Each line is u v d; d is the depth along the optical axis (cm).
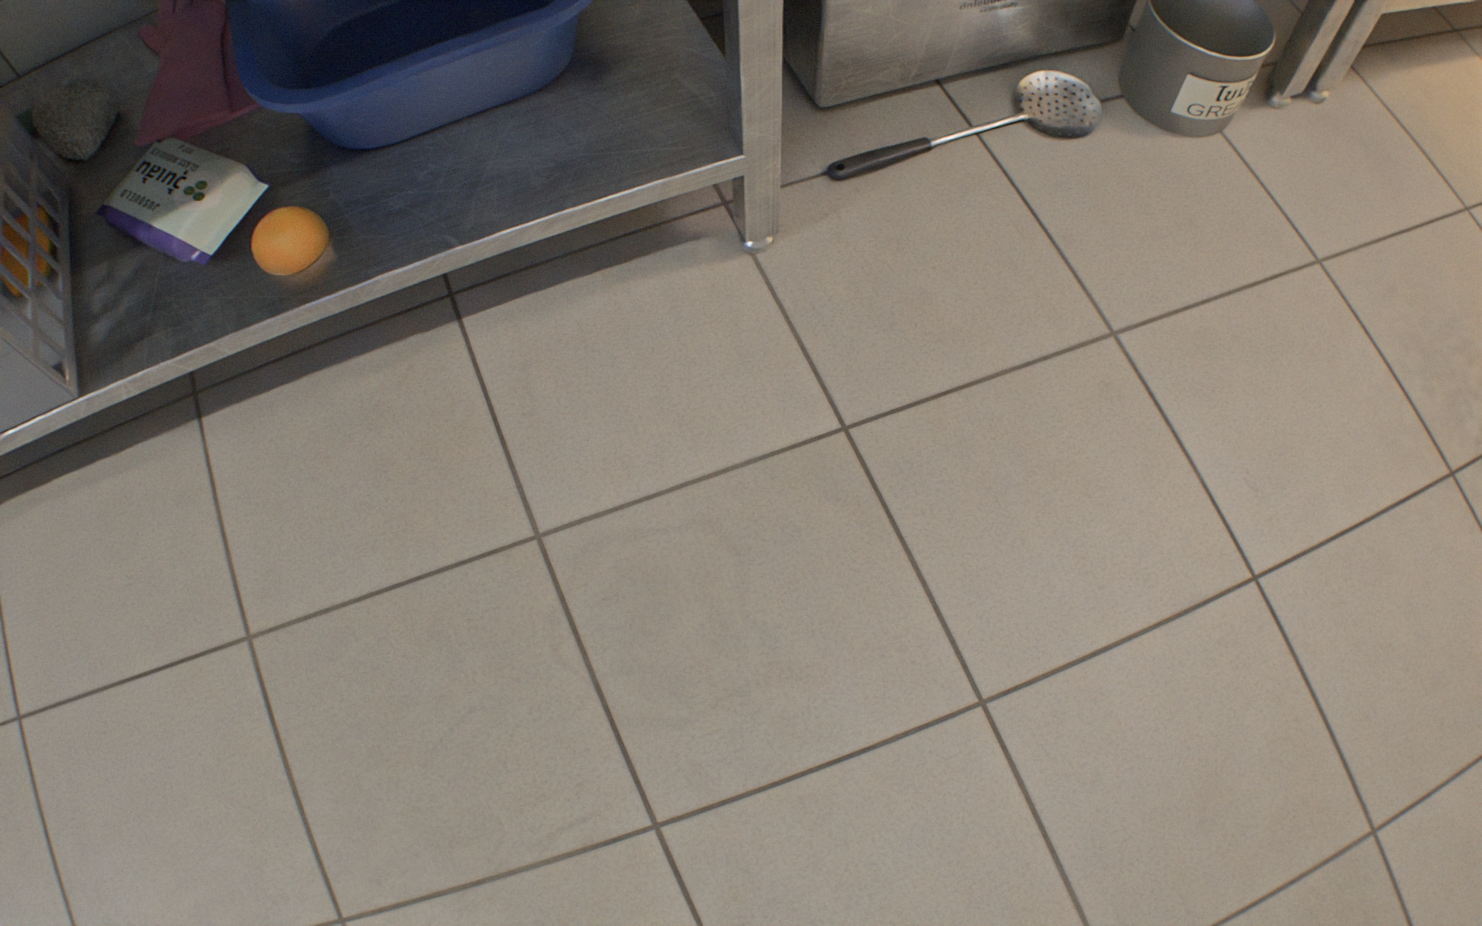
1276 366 102.7
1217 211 110.4
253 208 92.5
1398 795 84.8
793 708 91.4
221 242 88.7
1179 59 103.8
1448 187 112.2
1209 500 97.3
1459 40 123.6
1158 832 85.5
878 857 86.0
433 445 102.1
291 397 104.7
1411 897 80.6
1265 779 86.6
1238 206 110.7
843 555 96.6
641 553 97.3
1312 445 99.1
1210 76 103.7
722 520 98.2
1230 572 94.4
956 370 103.4
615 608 95.3
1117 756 88.4
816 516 98.1
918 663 92.5
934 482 99.0
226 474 101.6
